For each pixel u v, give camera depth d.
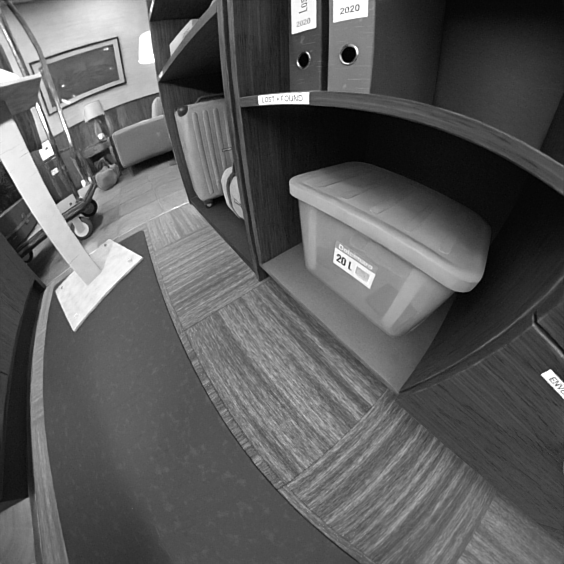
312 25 0.159
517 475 0.098
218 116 0.687
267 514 0.239
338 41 0.158
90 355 0.458
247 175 0.381
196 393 0.429
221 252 0.794
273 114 0.321
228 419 0.395
